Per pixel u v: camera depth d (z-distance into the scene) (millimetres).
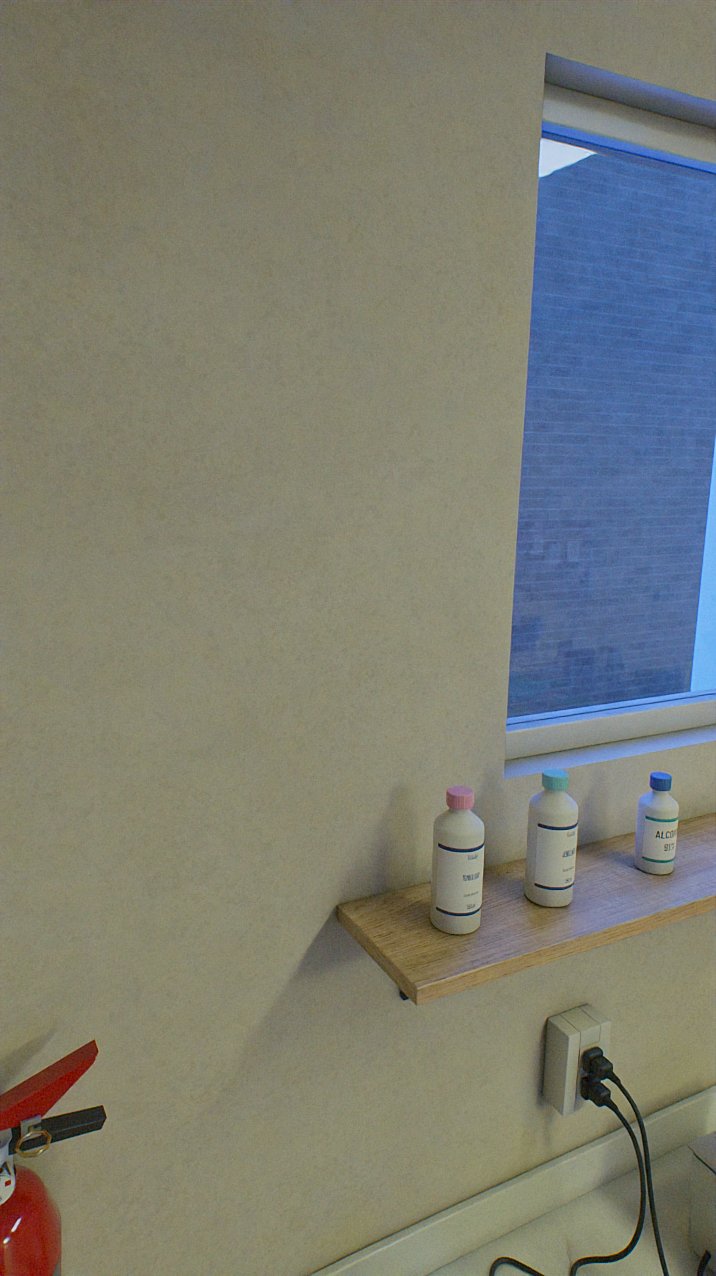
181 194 740
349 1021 985
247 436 805
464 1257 1122
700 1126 1323
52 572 745
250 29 743
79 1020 830
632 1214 1192
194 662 820
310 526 852
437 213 857
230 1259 965
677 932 1236
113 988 841
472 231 879
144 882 836
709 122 1054
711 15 972
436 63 829
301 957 938
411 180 838
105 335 731
